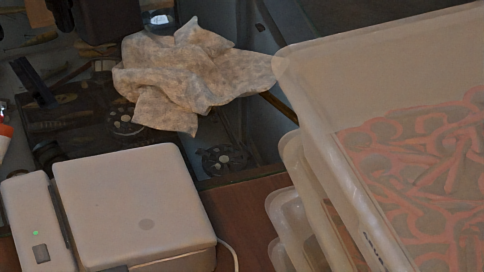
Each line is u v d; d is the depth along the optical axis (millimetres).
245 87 1098
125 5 908
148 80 1046
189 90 1045
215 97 1047
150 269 871
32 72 1105
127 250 827
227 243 974
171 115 1058
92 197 860
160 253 835
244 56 1128
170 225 847
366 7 2368
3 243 977
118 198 861
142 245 831
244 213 996
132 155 894
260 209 999
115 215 849
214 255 908
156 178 879
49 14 1159
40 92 1088
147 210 855
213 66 1083
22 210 862
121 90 1078
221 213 997
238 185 1019
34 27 1163
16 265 961
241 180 1026
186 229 845
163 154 898
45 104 1079
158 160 893
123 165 886
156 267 870
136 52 1114
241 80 1105
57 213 852
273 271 953
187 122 1052
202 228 847
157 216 852
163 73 1054
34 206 863
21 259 836
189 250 850
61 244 836
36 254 829
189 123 1052
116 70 1074
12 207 866
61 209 893
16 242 847
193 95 1036
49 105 1078
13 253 970
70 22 895
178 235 840
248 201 1006
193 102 1037
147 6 1172
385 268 502
